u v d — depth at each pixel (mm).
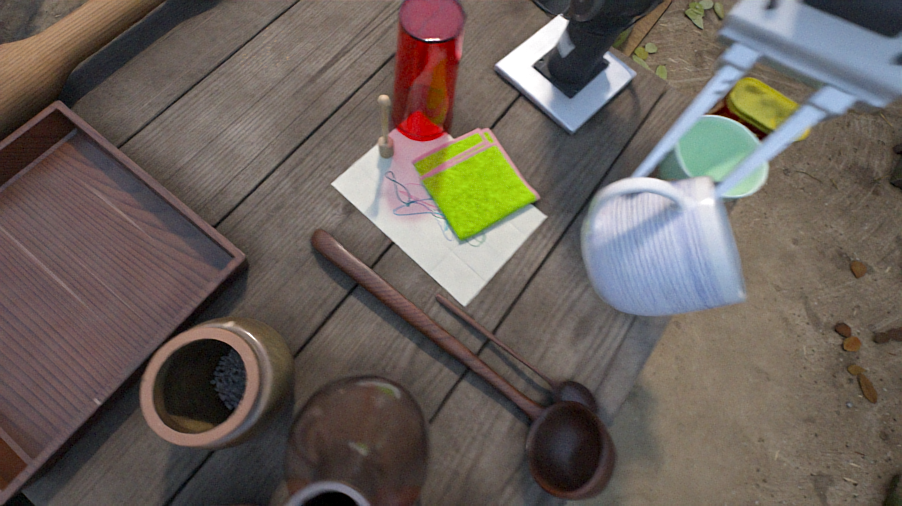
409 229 451
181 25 515
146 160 457
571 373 417
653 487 936
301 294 423
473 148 481
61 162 440
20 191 427
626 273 236
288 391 323
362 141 482
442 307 429
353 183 464
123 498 359
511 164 479
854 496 959
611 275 244
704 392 1009
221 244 393
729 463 963
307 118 487
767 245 1143
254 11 529
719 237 204
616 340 431
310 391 396
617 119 516
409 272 438
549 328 430
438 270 440
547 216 469
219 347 376
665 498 931
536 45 529
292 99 493
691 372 1022
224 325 309
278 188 457
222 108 483
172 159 459
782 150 1243
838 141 1268
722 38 211
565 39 462
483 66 527
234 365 386
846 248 1156
